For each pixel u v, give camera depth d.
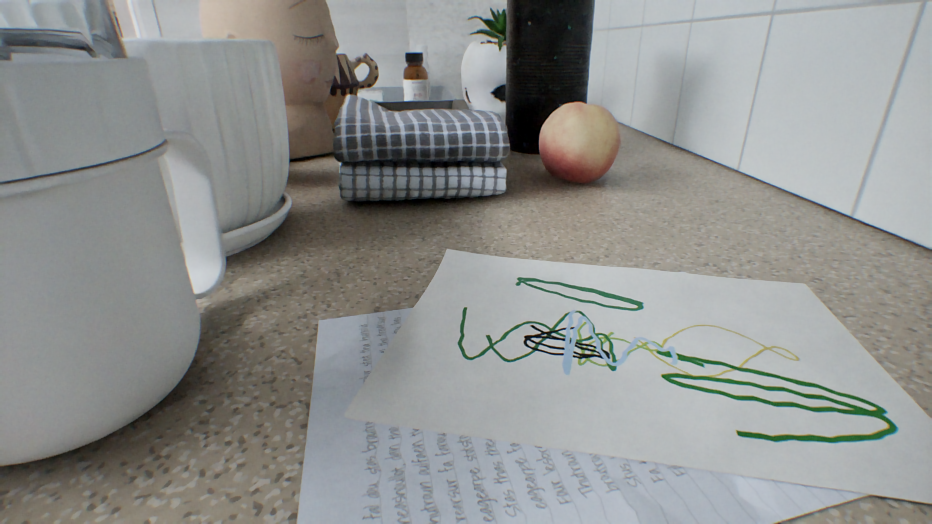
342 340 0.218
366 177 0.381
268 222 0.313
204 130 0.259
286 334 0.224
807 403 0.177
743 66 0.483
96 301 0.142
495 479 0.147
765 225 0.353
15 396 0.134
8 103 0.113
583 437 0.162
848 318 0.233
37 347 0.133
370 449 0.159
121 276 0.147
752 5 0.465
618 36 0.802
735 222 0.360
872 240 0.325
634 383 0.188
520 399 0.180
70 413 0.144
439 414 0.173
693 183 0.461
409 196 0.398
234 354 0.209
